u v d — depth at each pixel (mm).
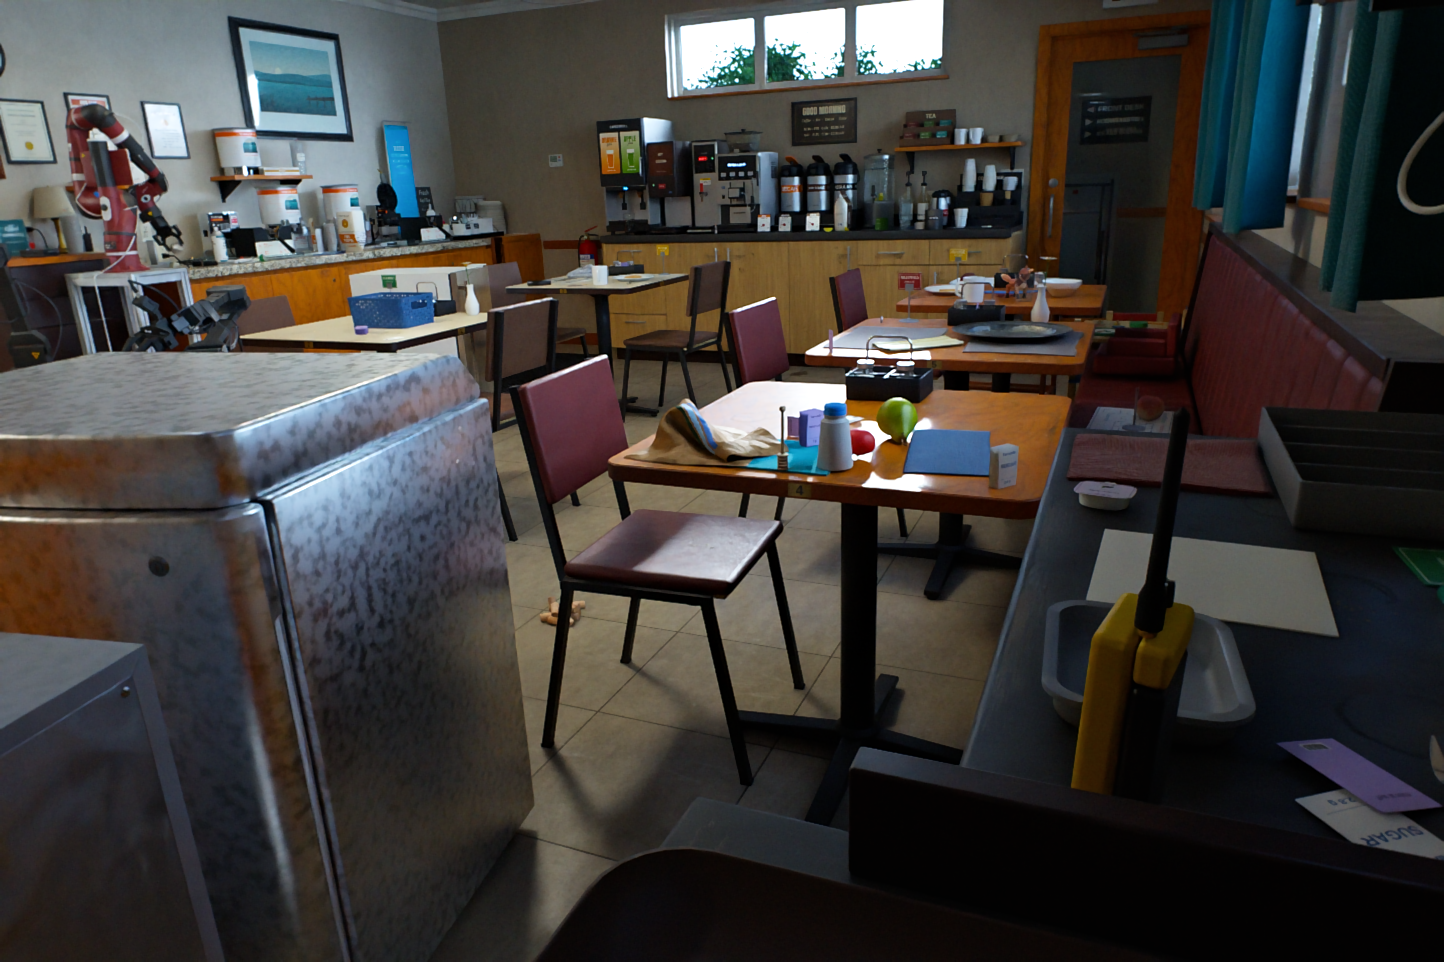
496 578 1697
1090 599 702
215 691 1133
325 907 1261
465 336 4791
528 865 1784
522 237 7480
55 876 738
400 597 1401
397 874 1421
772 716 2177
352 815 1306
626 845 1829
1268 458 990
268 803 1183
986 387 4459
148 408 1212
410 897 1459
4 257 2581
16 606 1133
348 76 6724
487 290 5032
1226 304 2917
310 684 1209
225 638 1111
